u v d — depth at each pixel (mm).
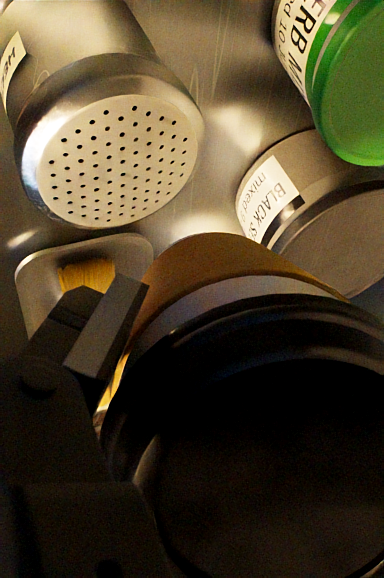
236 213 441
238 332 96
